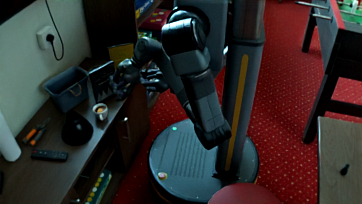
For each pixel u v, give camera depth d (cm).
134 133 172.9
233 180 146.8
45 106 144.4
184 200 138.6
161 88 135.3
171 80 118.9
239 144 132.0
